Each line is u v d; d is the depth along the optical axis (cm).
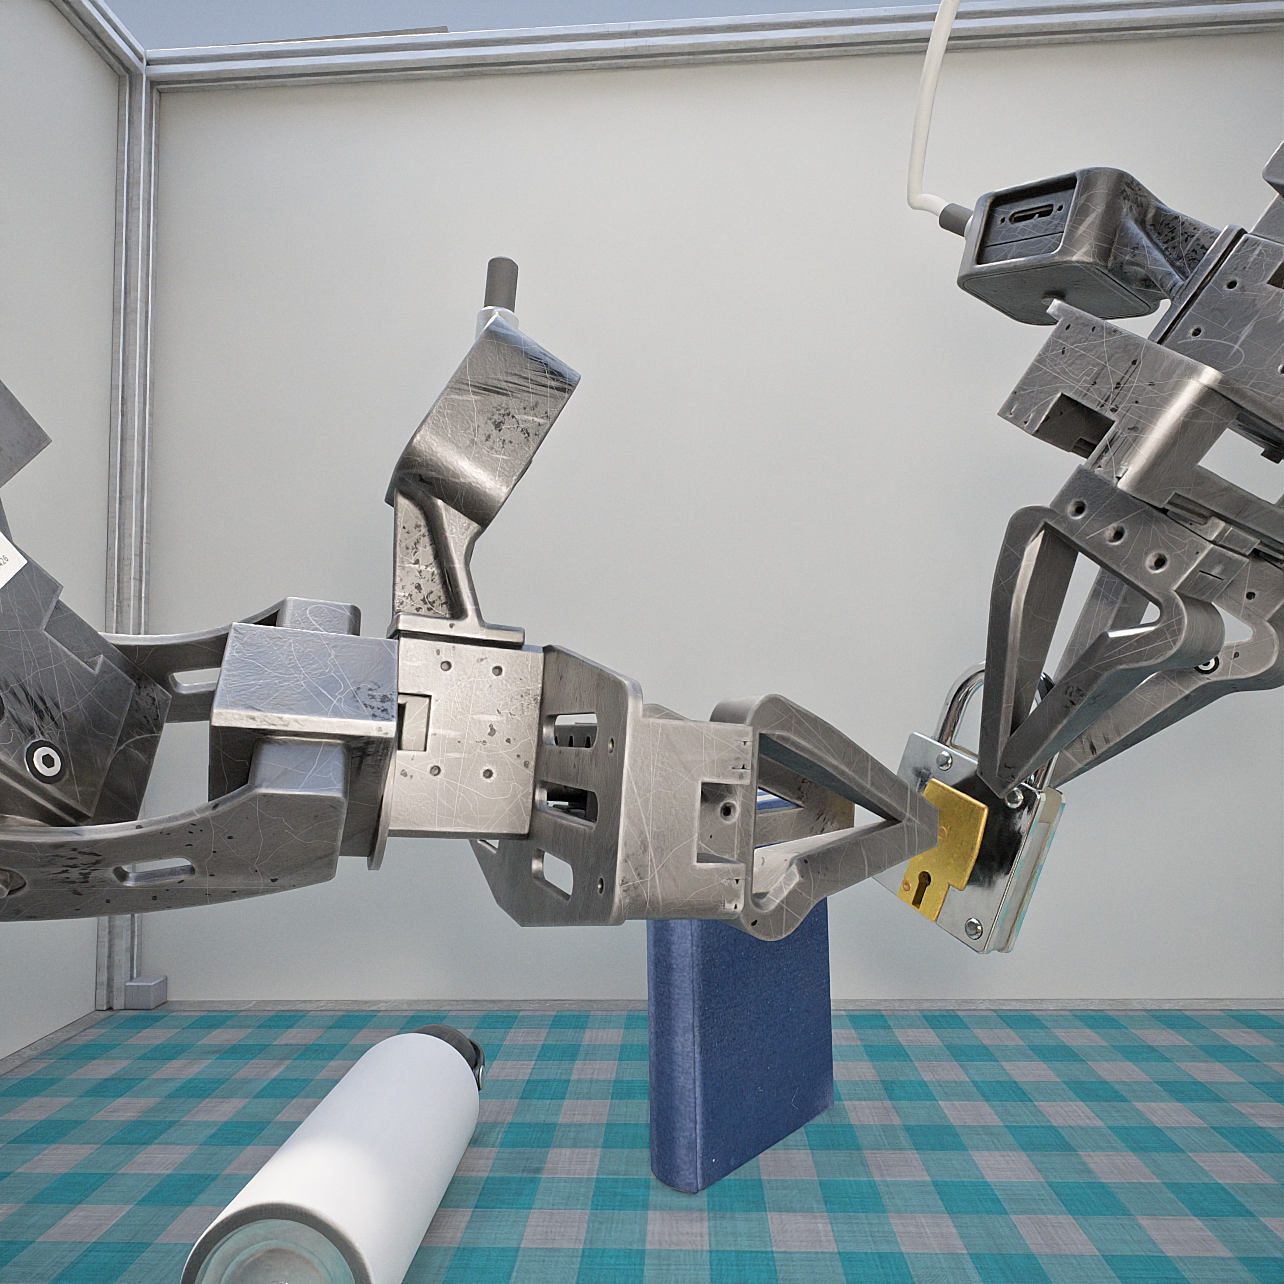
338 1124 44.2
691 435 91.6
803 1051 61.5
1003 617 22.6
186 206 96.3
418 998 88.9
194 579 93.3
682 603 90.4
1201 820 86.2
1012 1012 82.1
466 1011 85.1
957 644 88.6
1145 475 15.9
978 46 92.5
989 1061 71.2
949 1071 69.5
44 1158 58.6
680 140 93.9
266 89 96.8
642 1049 75.0
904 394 90.7
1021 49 92.6
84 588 87.4
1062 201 23.6
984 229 25.4
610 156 94.2
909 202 30.1
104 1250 48.5
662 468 91.5
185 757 91.9
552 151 94.6
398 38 93.2
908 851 22.2
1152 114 91.4
